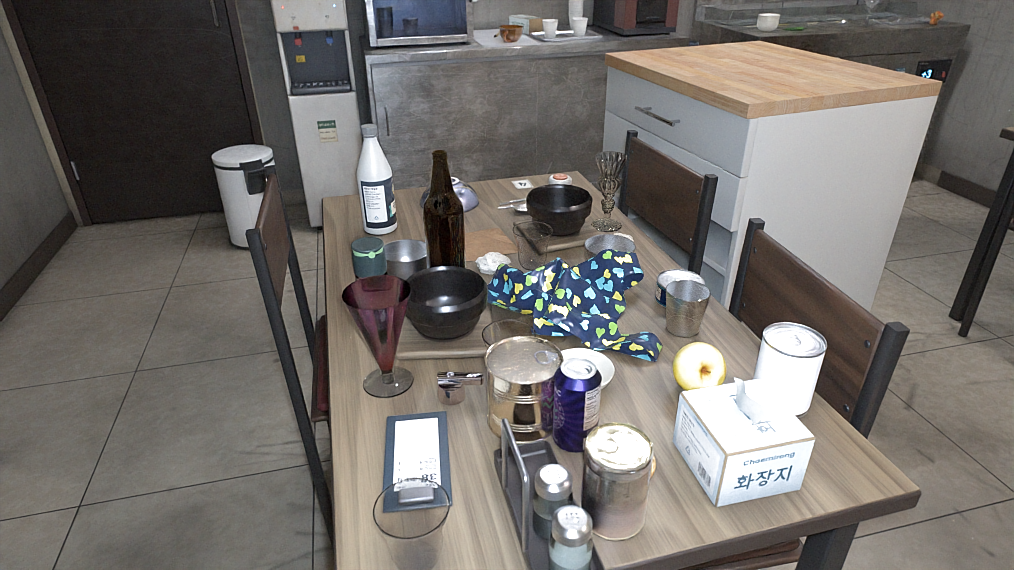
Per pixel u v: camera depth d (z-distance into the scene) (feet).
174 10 9.527
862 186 6.069
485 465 2.692
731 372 3.225
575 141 10.299
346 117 9.578
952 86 11.301
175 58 9.829
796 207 5.899
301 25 8.842
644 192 5.243
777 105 5.284
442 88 9.302
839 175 5.898
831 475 2.622
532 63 9.451
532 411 2.715
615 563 2.275
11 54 9.299
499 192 5.407
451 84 9.307
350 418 2.957
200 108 10.250
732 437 2.423
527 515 2.159
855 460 2.693
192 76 10.004
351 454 2.757
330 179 9.966
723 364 2.983
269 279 3.808
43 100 9.659
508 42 9.515
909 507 2.580
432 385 3.162
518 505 2.489
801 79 5.940
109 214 10.680
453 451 2.765
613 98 7.321
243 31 9.881
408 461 2.697
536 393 2.672
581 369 2.627
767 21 10.039
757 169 5.528
